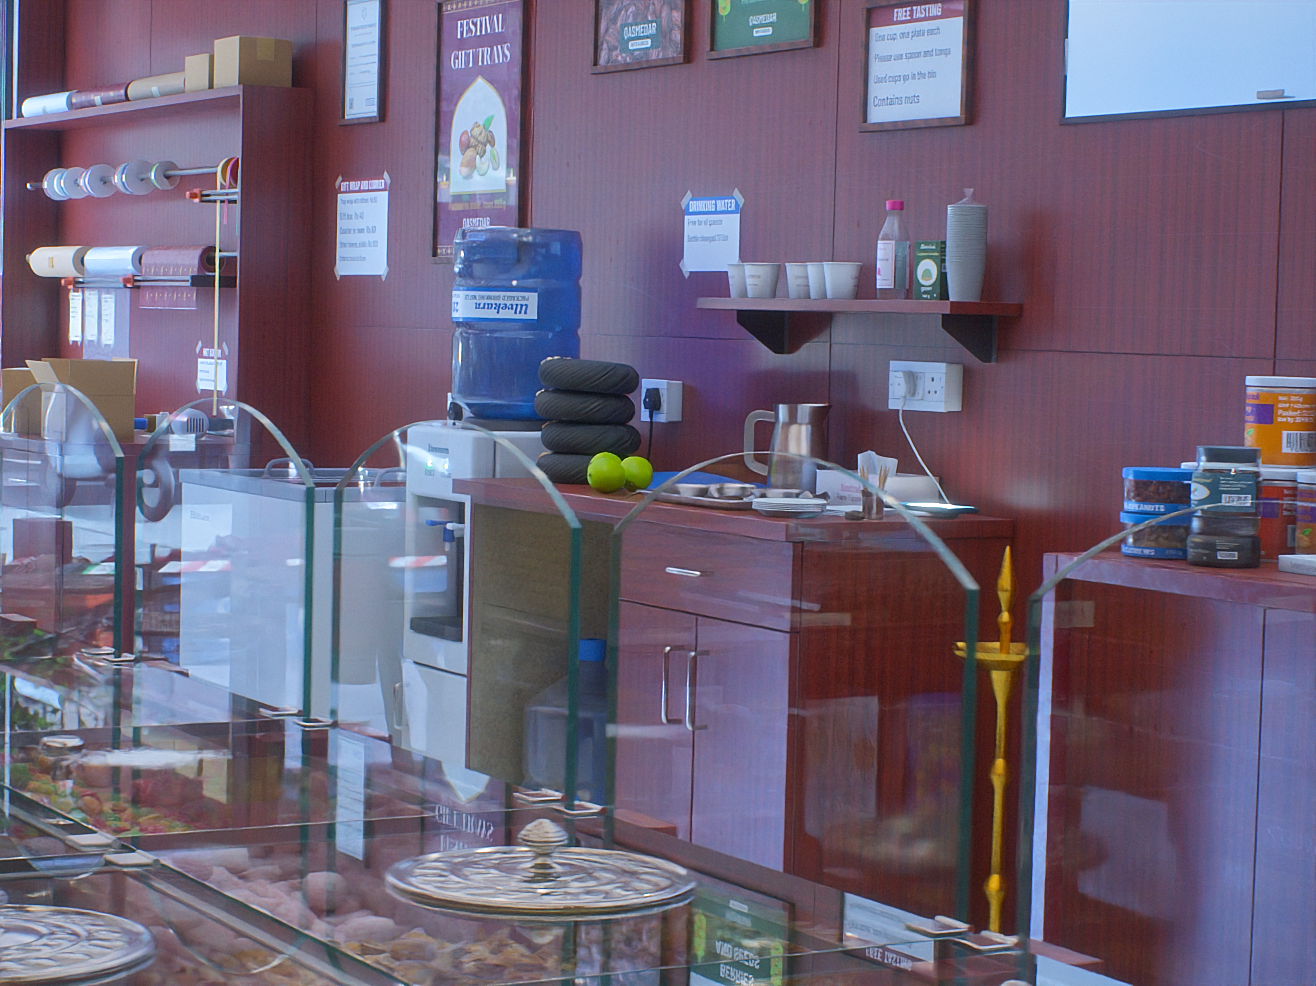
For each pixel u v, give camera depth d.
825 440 5.498
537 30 6.482
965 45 5.075
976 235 4.947
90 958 1.307
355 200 7.332
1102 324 4.784
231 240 8.002
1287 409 3.868
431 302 6.962
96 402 7.412
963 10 5.079
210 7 8.173
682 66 5.940
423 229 6.996
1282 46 4.405
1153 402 4.674
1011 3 4.986
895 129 5.263
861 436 5.394
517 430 5.987
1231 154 4.507
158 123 8.482
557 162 6.407
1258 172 4.454
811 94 5.528
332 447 7.472
